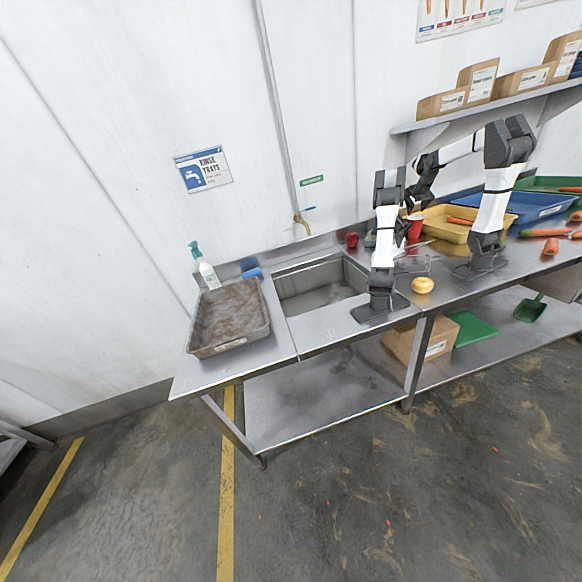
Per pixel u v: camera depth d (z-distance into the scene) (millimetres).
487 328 1228
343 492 972
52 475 1342
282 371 1338
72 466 1360
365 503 928
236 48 728
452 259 844
